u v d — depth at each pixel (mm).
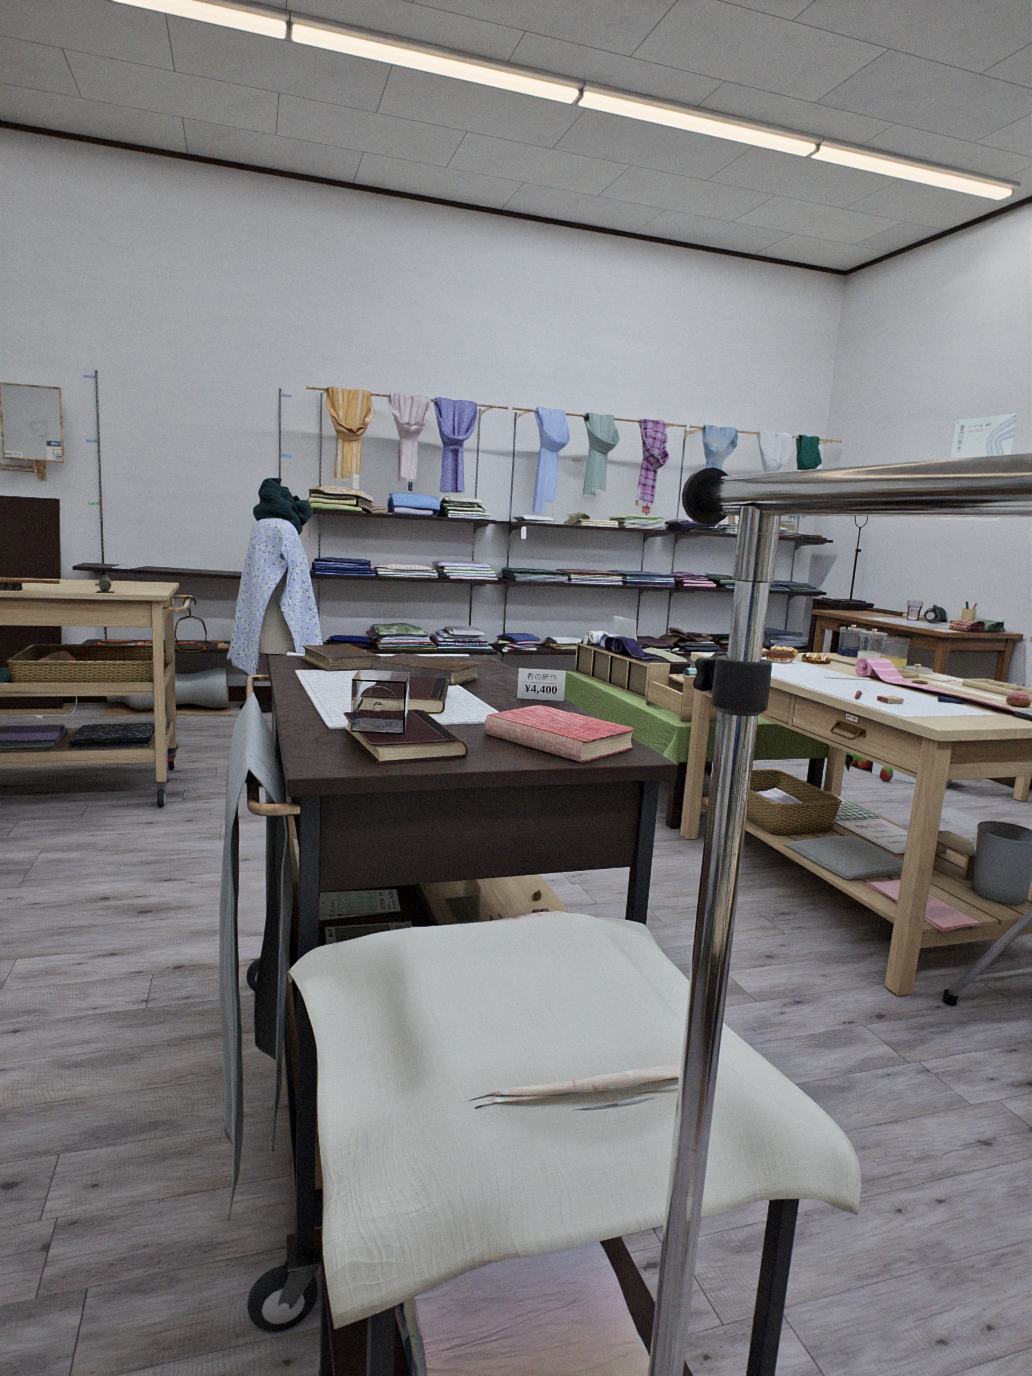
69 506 4682
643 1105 742
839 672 2835
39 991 1987
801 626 6321
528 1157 692
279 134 4226
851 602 5507
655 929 2471
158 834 2981
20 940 2212
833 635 5520
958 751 2109
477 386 5236
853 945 2439
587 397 5465
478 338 5180
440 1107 701
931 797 2070
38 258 4411
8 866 2654
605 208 4955
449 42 3336
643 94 3642
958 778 2127
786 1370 1176
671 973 1041
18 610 2988
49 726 3428
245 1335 1184
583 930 994
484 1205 650
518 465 5414
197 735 4319
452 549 5391
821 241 5300
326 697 1471
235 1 3123
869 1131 1667
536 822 1161
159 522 4837
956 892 2446
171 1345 1164
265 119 4073
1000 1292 1319
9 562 4582
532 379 5332
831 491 417
